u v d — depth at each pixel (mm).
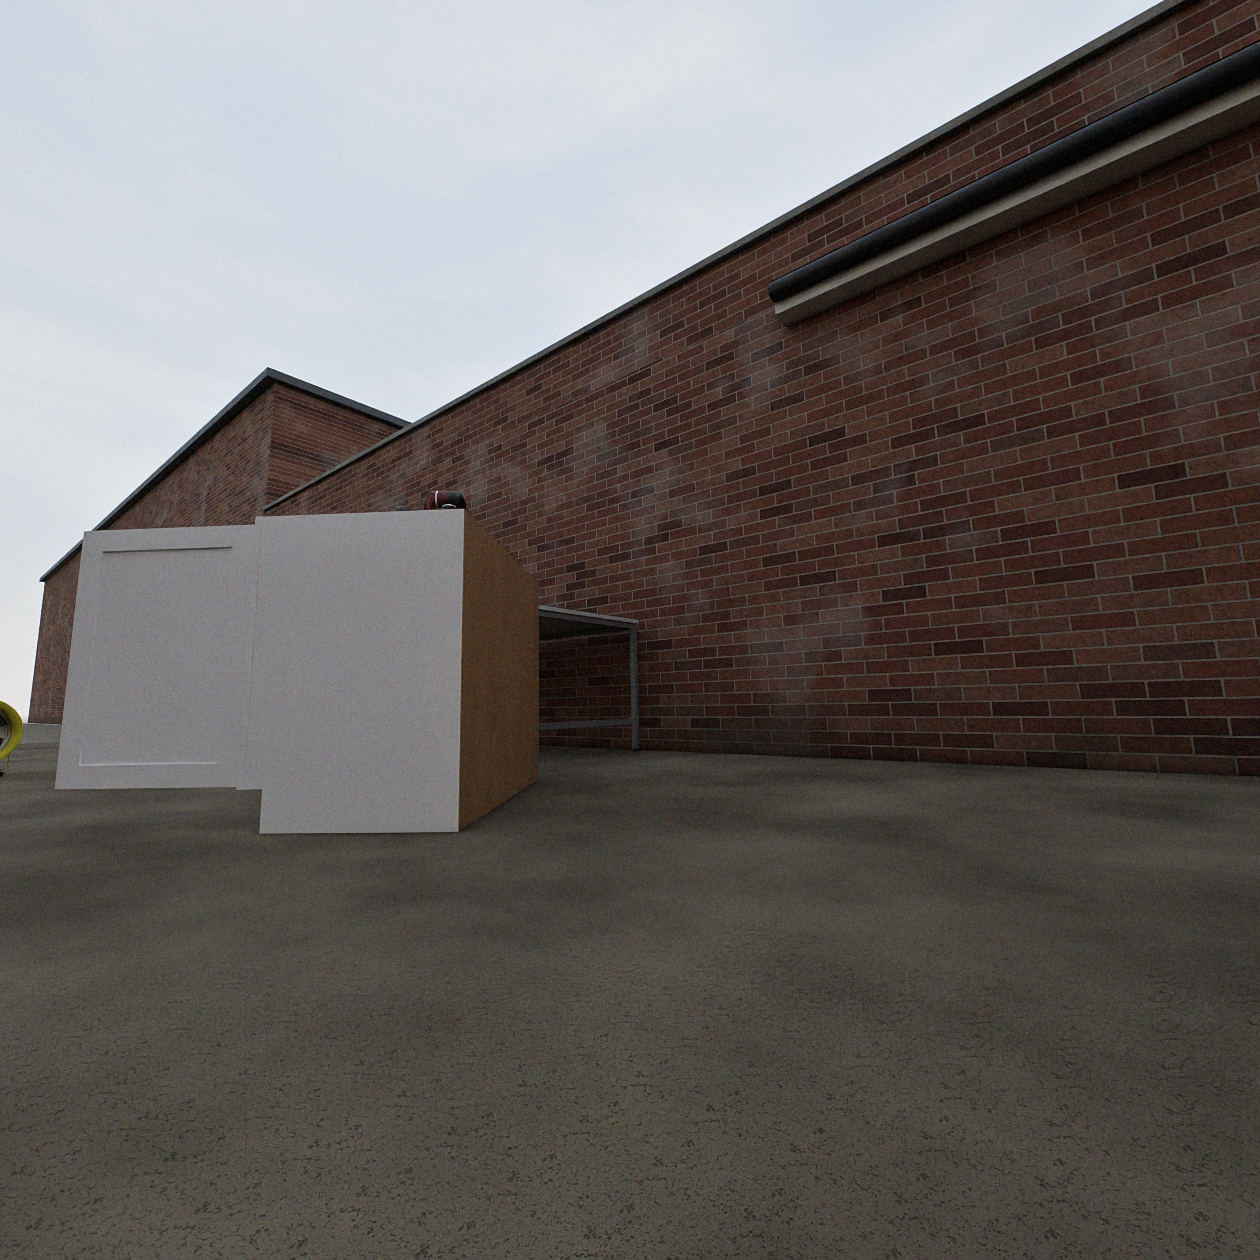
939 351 3098
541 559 4904
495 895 1023
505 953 783
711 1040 573
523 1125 463
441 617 1624
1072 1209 378
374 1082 519
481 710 1774
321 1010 645
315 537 1680
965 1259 345
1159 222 2579
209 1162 431
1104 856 1190
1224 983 665
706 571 3874
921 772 2560
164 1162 432
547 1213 382
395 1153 436
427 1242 363
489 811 1827
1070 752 2593
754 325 3826
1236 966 705
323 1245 363
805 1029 589
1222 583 2345
